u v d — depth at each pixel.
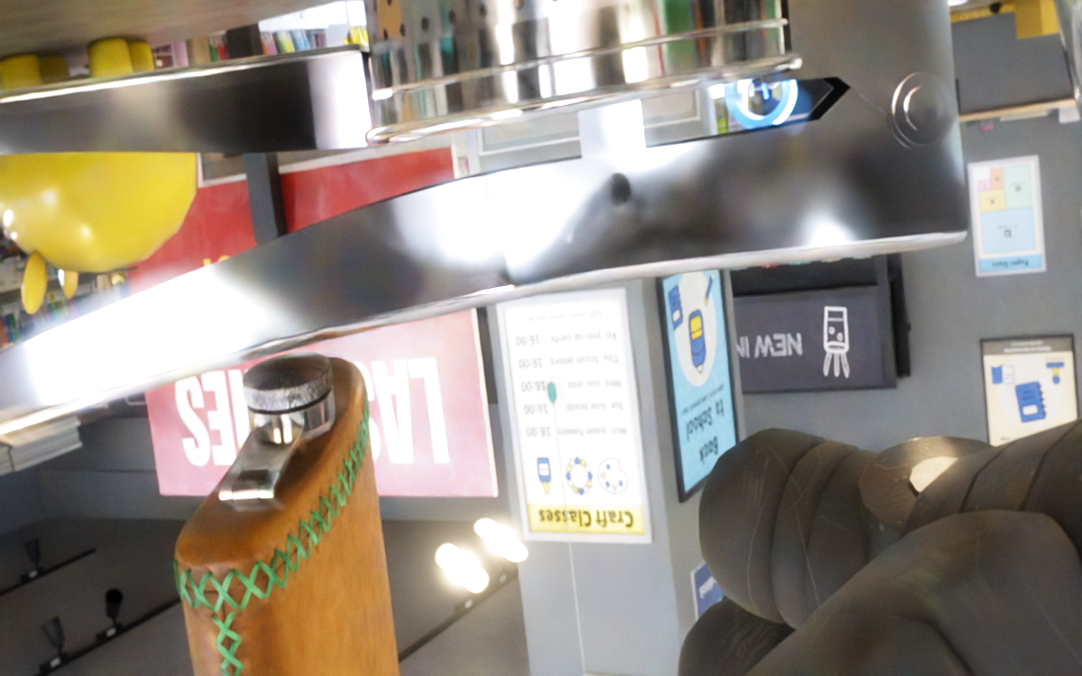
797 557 0.114
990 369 6.641
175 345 0.310
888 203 0.294
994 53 6.402
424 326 0.946
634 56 0.261
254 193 0.992
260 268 0.306
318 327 0.306
